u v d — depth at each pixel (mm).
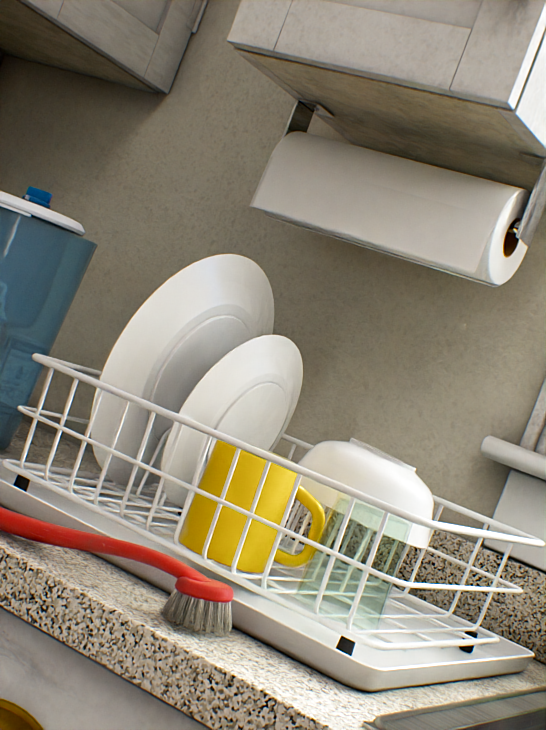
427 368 1444
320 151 1338
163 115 1693
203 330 1193
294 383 1269
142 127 1707
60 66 1771
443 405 1426
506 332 1405
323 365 1509
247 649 882
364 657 988
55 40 1592
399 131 1368
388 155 1321
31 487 1189
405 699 911
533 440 1348
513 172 1359
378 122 1363
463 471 1401
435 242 1242
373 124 1383
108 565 986
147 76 1642
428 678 969
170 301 1157
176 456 1173
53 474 1153
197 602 884
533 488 1343
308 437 1502
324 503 1099
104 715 866
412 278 1472
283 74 1306
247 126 1624
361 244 1358
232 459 1026
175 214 1655
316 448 1149
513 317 1404
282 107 1602
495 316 1415
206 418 1167
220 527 1021
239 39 1256
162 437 1219
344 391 1490
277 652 907
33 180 1786
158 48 1643
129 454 1215
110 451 1059
